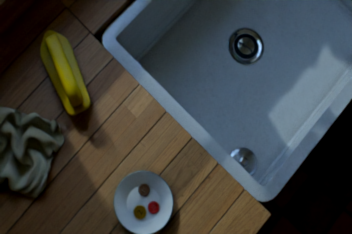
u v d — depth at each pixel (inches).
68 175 40.96
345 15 59.99
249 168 53.35
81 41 43.86
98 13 44.66
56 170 40.86
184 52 55.29
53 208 40.10
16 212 39.41
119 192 40.68
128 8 46.11
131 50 50.90
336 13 59.83
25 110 41.47
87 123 42.26
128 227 40.09
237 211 42.93
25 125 40.13
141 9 46.32
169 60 54.76
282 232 79.32
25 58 42.48
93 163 41.59
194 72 54.97
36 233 39.36
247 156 53.60
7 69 41.95
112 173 41.74
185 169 42.94
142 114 43.33
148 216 41.15
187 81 54.60
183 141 43.46
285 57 57.33
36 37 43.16
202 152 43.55
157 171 42.46
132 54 51.91
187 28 55.99
